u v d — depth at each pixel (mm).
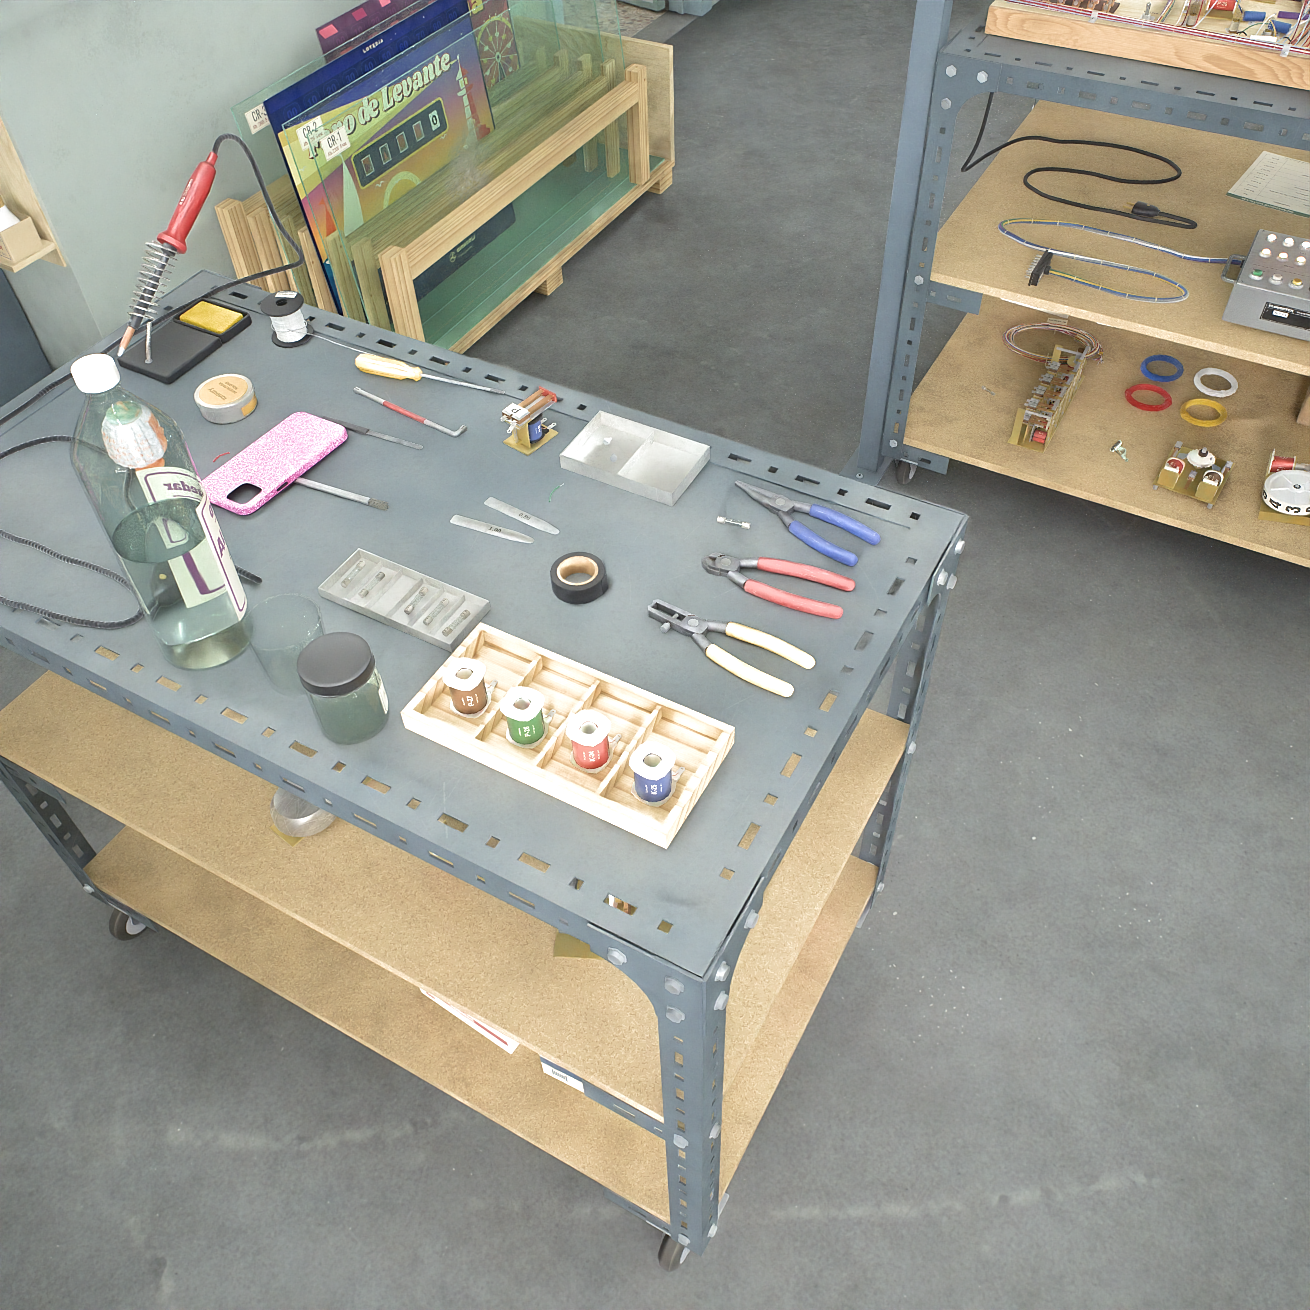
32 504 1184
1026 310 2520
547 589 1084
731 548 1114
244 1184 1508
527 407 1217
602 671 1016
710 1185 1215
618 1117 1403
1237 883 1758
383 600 1079
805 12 4032
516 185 2603
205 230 2509
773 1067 1439
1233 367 2365
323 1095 1582
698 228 3081
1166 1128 1523
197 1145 1542
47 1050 1634
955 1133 1526
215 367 1335
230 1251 1455
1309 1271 1408
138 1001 1679
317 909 1239
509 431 1242
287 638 1052
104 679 1026
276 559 1121
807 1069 1588
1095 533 2271
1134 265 1979
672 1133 1091
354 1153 1530
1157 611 2130
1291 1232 1437
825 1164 1505
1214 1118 1530
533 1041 1137
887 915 1738
